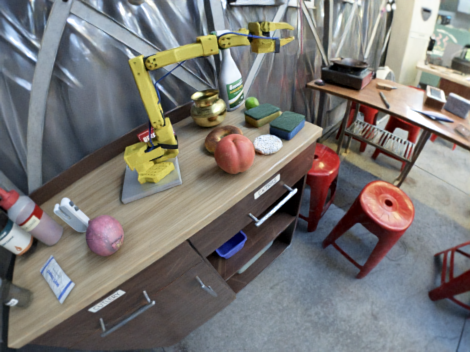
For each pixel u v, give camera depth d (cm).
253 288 92.6
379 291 75.4
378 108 80.1
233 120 57.7
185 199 36.5
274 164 40.6
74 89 132.1
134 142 55.3
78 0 29.4
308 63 339.6
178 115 61.4
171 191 38.6
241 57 112.0
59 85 120.8
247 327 76.7
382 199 71.2
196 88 67.8
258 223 41.8
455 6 217.5
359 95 90.9
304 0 83.2
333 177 92.0
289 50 161.5
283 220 79.9
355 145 169.5
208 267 45.0
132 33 43.6
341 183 138.0
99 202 38.8
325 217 118.9
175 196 37.4
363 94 91.7
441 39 174.0
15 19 70.6
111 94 76.0
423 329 52.7
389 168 139.8
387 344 54.5
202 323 73.4
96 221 25.6
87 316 24.4
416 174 128.3
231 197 35.5
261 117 50.8
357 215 73.9
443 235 84.6
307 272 94.2
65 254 28.3
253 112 53.2
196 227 32.5
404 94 89.9
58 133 137.9
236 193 36.0
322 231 111.7
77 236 31.7
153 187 38.2
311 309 78.4
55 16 27.4
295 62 178.0
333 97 258.6
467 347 36.1
